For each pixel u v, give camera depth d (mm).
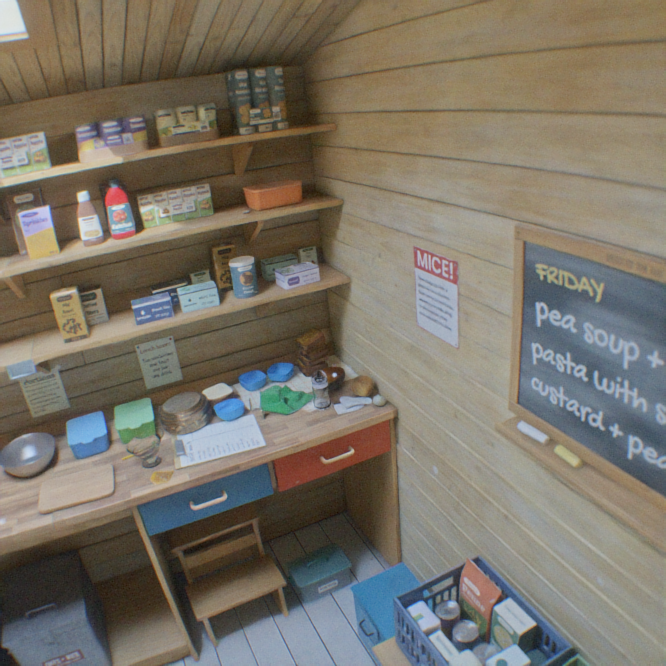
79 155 1536
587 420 1071
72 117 1636
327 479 2610
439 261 1456
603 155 892
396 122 1469
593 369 1025
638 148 822
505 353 1299
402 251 1627
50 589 1806
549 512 1282
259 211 1830
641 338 900
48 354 1614
